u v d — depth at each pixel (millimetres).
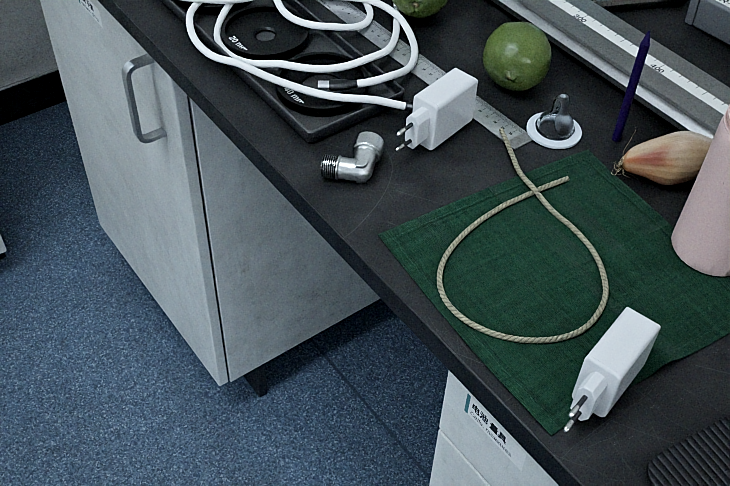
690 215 692
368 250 717
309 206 752
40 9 1922
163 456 1476
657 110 830
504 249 721
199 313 1362
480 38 921
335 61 875
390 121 827
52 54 2007
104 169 1471
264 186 1220
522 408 621
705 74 840
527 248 722
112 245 1790
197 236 1202
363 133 775
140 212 1394
